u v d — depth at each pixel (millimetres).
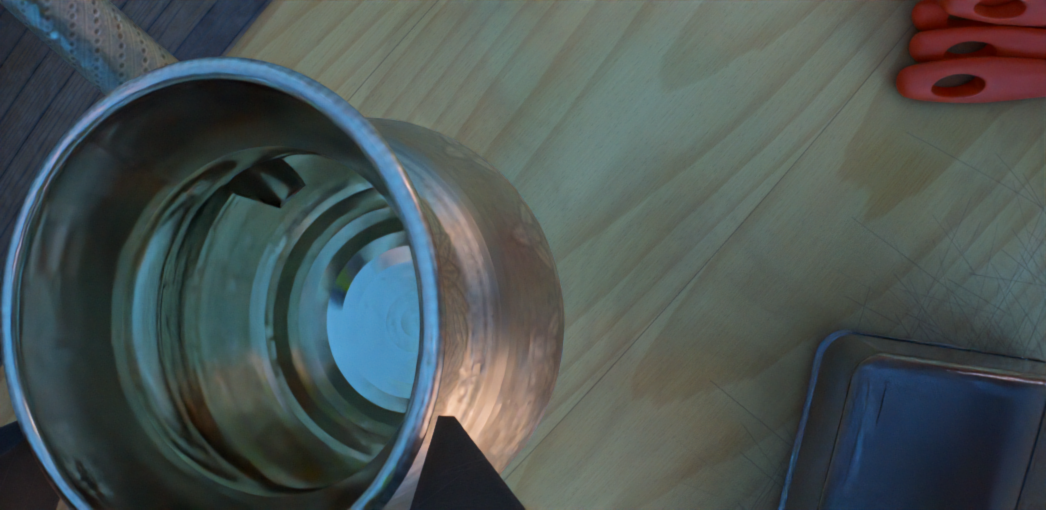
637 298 342
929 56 324
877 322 347
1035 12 307
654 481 351
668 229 339
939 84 336
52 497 123
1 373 336
